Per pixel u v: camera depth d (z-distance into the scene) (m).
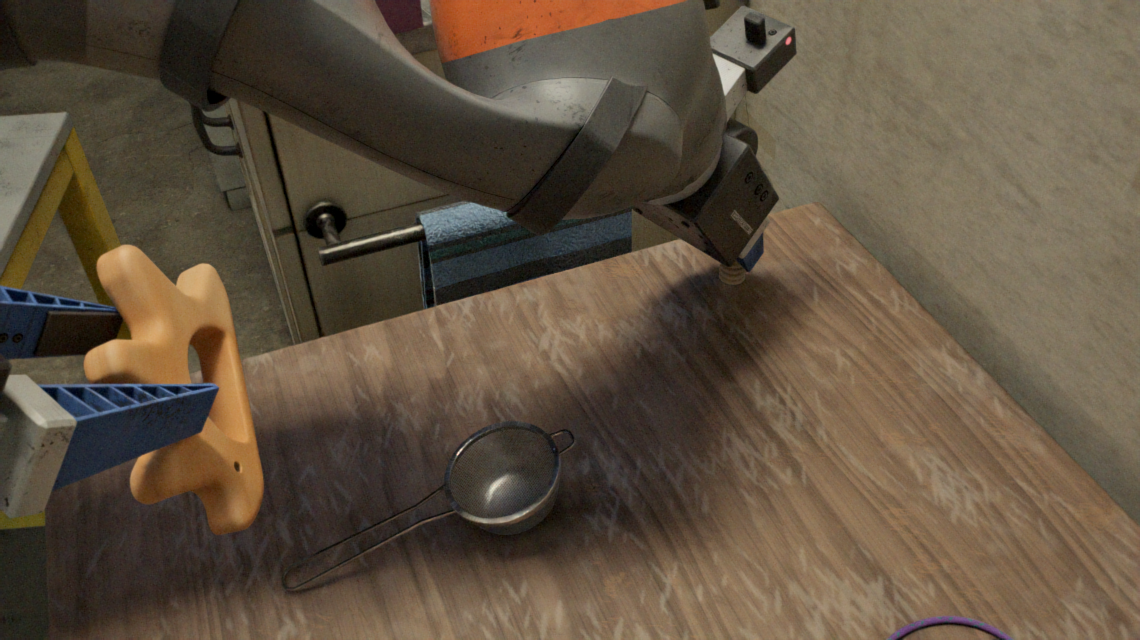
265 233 1.373
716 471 0.663
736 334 0.756
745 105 0.988
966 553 0.615
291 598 0.600
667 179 0.499
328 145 0.861
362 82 0.430
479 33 0.465
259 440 0.688
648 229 1.063
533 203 0.476
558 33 0.452
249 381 0.729
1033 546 0.618
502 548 0.623
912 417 0.694
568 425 0.694
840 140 0.852
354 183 0.894
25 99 2.413
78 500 0.654
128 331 1.143
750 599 0.595
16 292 0.378
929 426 0.688
